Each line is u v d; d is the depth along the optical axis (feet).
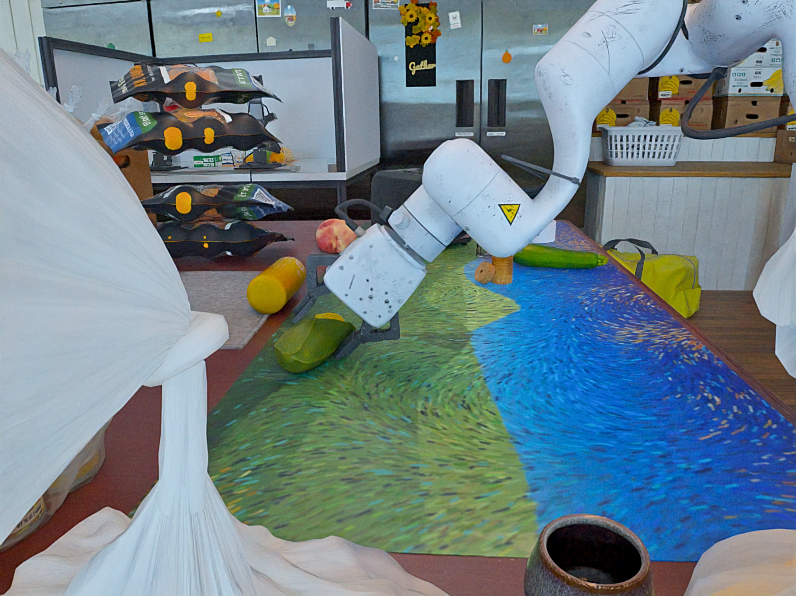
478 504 1.521
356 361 2.458
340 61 7.602
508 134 11.609
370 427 1.923
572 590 1.025
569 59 1.845
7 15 15.158
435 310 3.095
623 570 1.193
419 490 1.586
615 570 1.208
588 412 1.986
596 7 1.870
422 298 3.308
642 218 11.620
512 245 1.971
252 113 8.381
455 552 1.350
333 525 1.452
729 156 13.933
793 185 9.319
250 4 11.297
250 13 11.349
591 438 1.822
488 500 1.536
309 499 1.556
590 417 1.952
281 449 1.801
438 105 11.564
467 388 2.188
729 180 11.239
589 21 1.857
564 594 1.034
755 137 13.742
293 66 11.019
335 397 2.139
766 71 13.403
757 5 1.731
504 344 2.608
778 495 1.507
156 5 11.451
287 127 11.380
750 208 11.359
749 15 1.768
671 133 12.252
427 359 2.463
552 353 2.495
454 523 1.450
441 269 3.941
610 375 2.267
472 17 11.017
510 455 1.743
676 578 1.249
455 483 1.613
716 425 1.873
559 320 2.901
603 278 3.643
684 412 1.964
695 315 10.418
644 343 2.580
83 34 11.743
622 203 11.568
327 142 11.382
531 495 1.552
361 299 2.324
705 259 11.745
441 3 10.991
